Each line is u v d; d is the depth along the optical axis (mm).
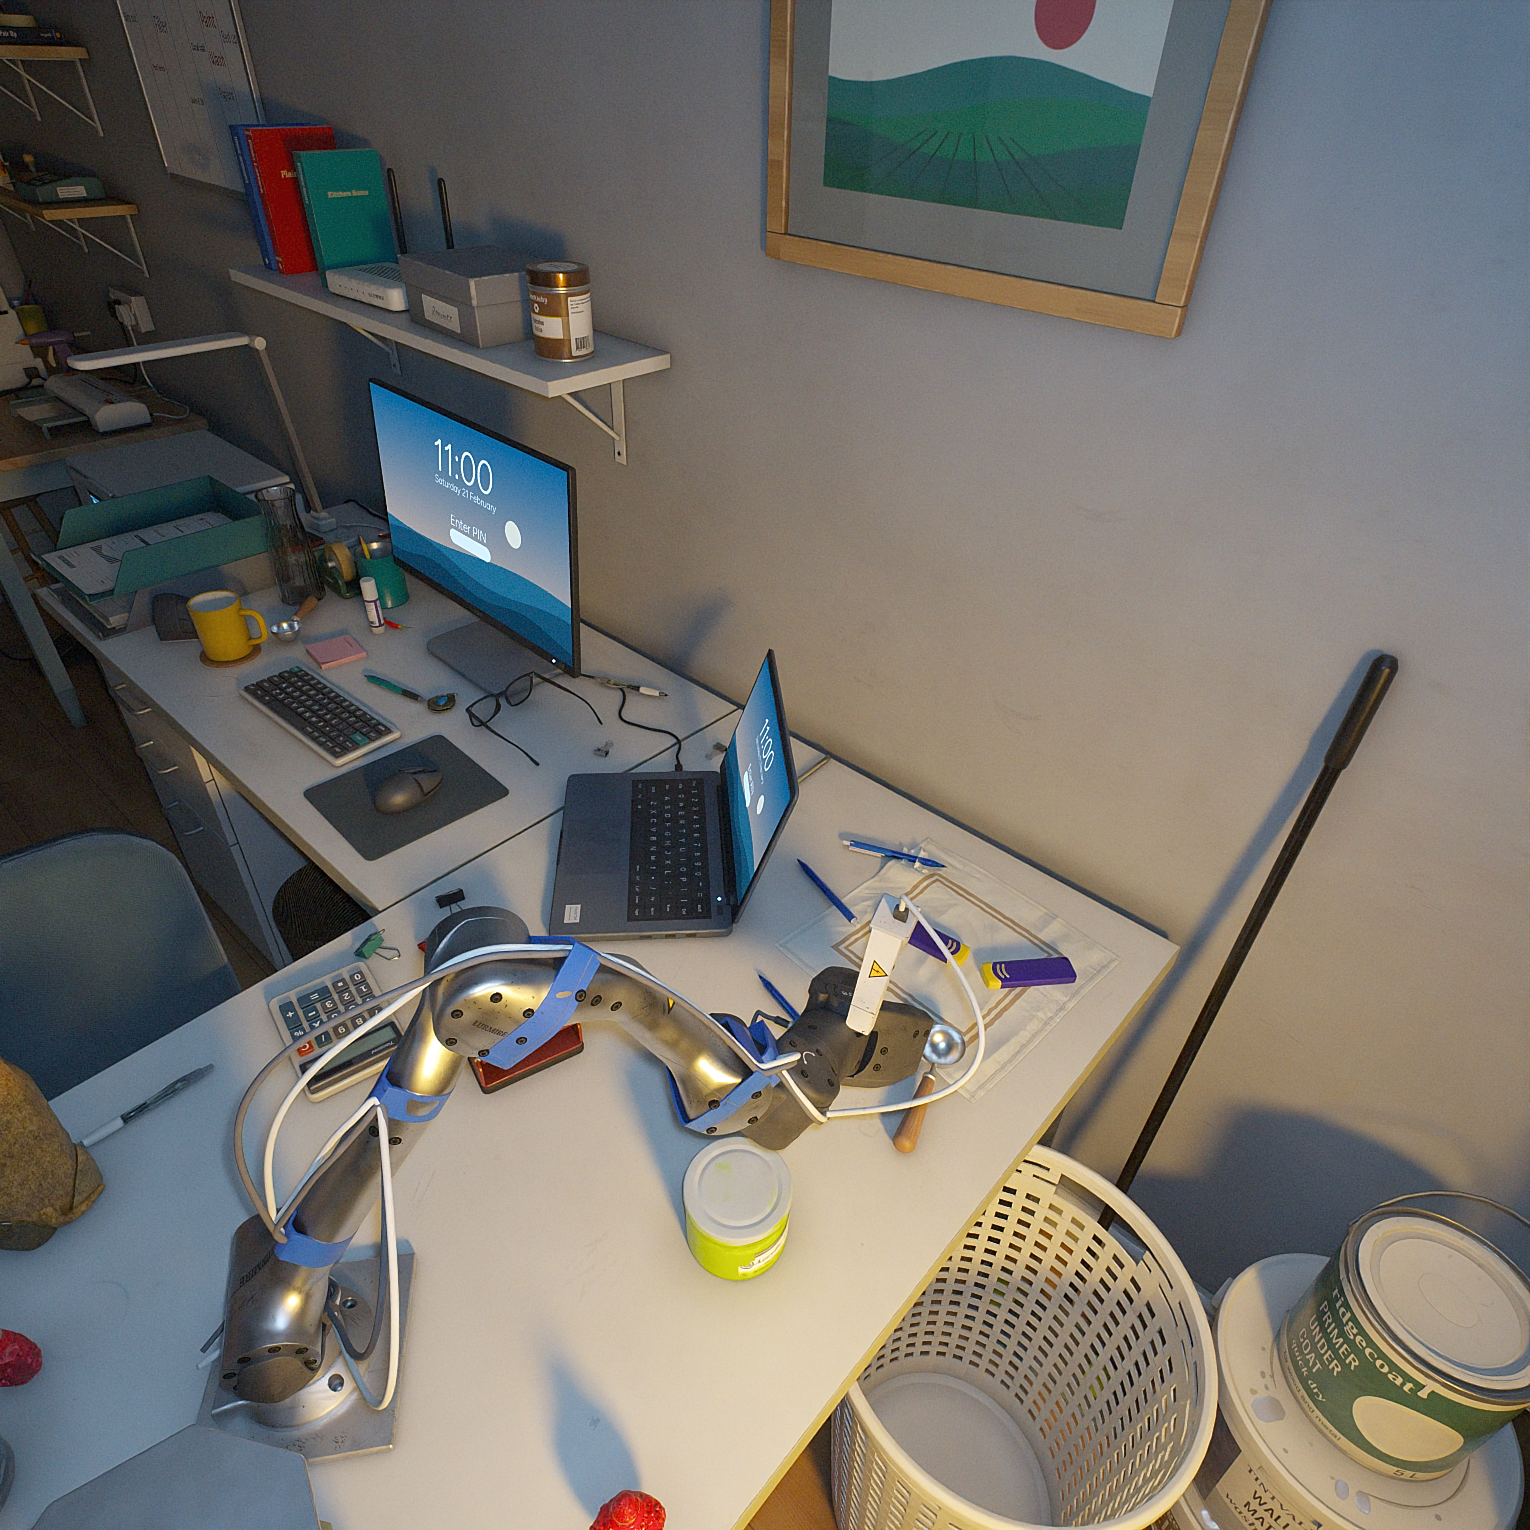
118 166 2389
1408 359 832
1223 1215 1399
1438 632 903
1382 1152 1179
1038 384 1057
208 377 2576
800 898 1262
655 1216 921
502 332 1402
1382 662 928
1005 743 1298
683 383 1416
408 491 1648
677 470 1504
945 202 1031
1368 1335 956
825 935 1210
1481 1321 955
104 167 2446
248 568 1847
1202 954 1230
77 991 1078
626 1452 770
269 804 1379
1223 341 919
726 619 1576
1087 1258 1211
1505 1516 994
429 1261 882
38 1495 742
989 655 1254
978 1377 1460
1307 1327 1050
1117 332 980
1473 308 790
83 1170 903
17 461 2367
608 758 1489
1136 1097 1414
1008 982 1142
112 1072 1029
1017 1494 1376
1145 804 1192
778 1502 1364
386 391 1579
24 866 987
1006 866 1322
